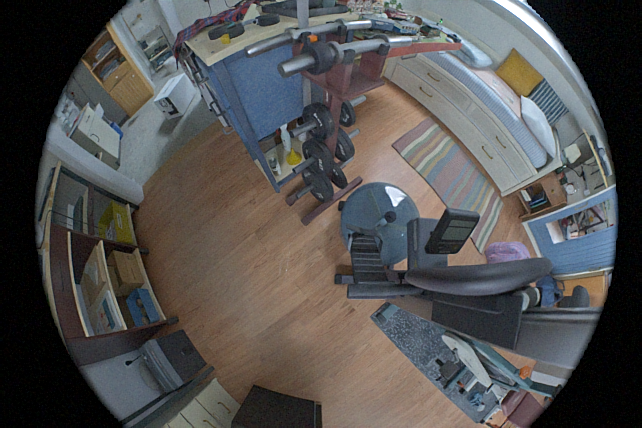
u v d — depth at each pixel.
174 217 1.056
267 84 0.463
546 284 0.824
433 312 0.326
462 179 1.225
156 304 0.747
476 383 0.747
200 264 0.983
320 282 0.996
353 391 0.801
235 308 0.927
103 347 0.263
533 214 0.980
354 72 0.360
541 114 0.637
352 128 1.297
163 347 0.587
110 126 1.097
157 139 1.257
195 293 0.929
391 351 0.885
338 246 1.055
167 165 1.169
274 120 0.623
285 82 0.499
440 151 1.285
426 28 0.530
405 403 0.757
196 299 0.919
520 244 0.766
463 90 0.977
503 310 0.151
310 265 1.020
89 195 0.489
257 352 0.857
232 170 1.167
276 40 0.254
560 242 0.737
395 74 1.397
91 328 0.341
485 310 0.175
